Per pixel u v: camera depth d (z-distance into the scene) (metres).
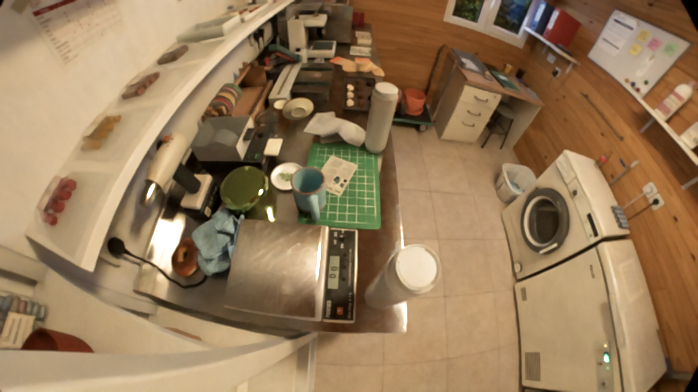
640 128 0.559
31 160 0.135
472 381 0.988
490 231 1.575
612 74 0.676
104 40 0.220
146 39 0.337
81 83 0.205
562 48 0.951
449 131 1.954
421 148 2.015
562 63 1.136
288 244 0.487
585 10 0.699
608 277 0.544
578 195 0.840
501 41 1.503
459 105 1.689
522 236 1.346
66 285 0.147
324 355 1.110
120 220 0.368
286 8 1.018
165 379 0.062
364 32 1.420
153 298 0.464
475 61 1.668
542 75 1.426
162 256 0.495
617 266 0.536
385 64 1.959
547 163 1.526
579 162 0.899
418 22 1.543
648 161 0.529
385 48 1.810
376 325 0.450
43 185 0.162
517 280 1.351
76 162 0.203
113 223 0.345
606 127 0.836
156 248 0.475
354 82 0.955
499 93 1.523
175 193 0.561
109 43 0.236
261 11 0.567
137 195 0.427
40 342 0.069
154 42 0.368
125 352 0.130
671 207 0.388
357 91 0.912
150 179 0.350
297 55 0.918
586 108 0.997
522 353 1.003
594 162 0.932
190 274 0.472
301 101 0.706
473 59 1.696
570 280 0.796
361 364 1.087
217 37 0.430
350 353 1.122
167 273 0.473
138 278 0.399
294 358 0.418
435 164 1.916
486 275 1.383
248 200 0.522
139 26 0.297
